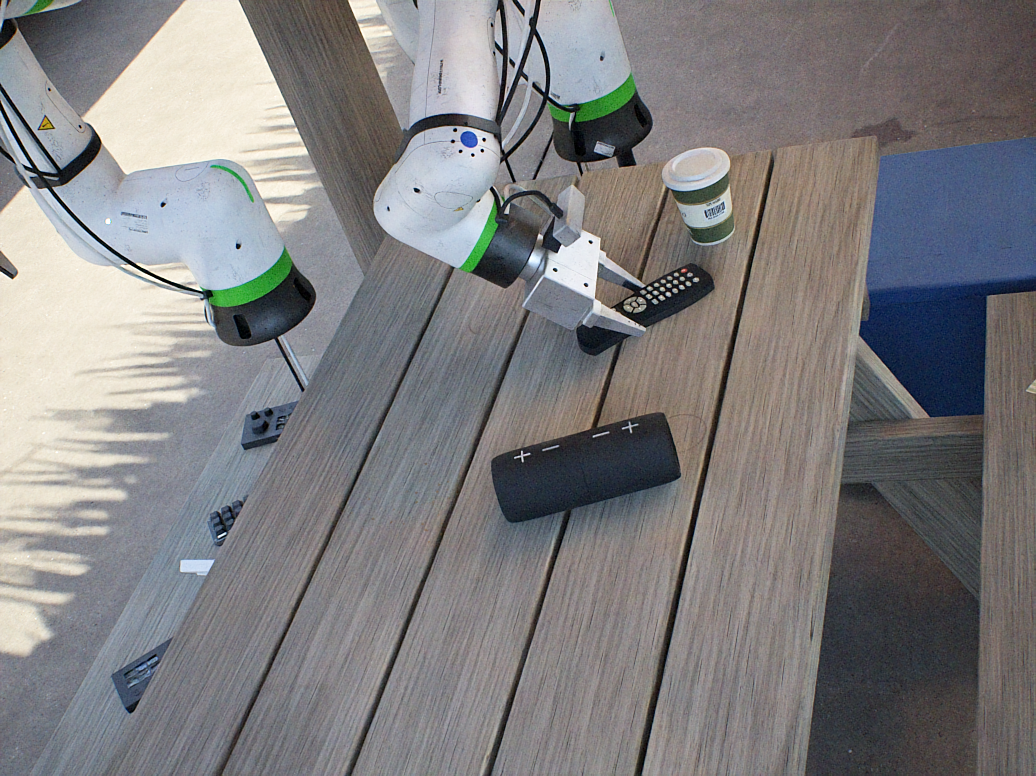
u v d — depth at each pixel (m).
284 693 1.526
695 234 1.920
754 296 1.808
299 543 1.706
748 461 1.583
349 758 1.432
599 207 2.079
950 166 2.475
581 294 1.745
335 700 1.496
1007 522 1.803
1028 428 1.914
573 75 2.103
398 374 1.912
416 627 1.542
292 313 2.072
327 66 2.492
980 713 1.606
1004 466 1.876
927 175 2.475
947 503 2.146
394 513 1.696
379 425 1.848
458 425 1.788
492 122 1.618
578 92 2.120
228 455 2.414
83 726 2.021
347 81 2.522
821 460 1.551
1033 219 2.296
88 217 2.009
